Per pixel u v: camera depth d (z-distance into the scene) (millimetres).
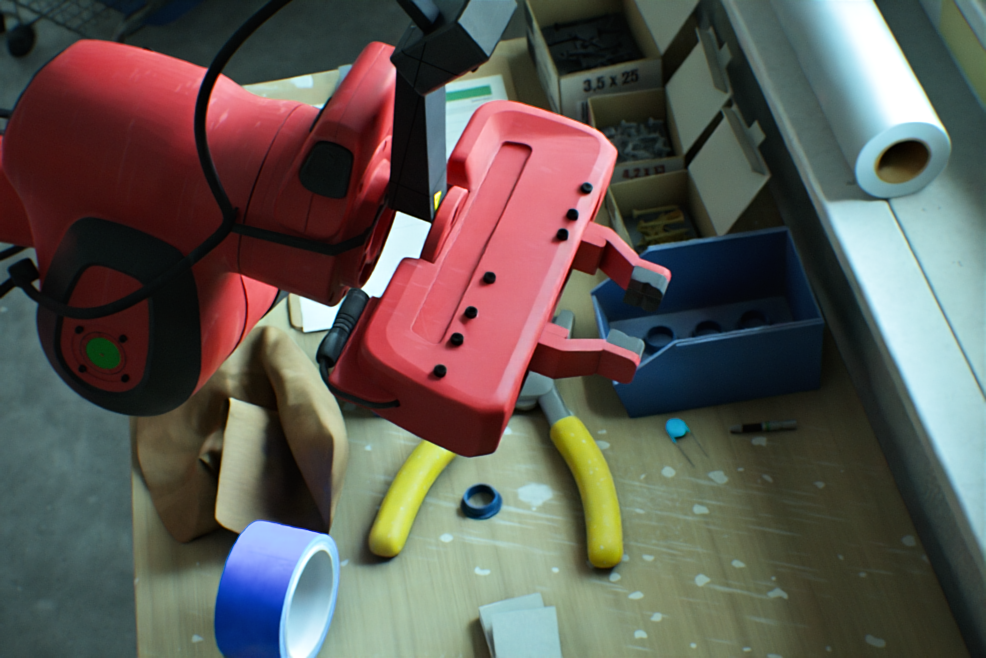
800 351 1382
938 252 1247
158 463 1415
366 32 3095
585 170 912
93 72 866
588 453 1358
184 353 894
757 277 1465
